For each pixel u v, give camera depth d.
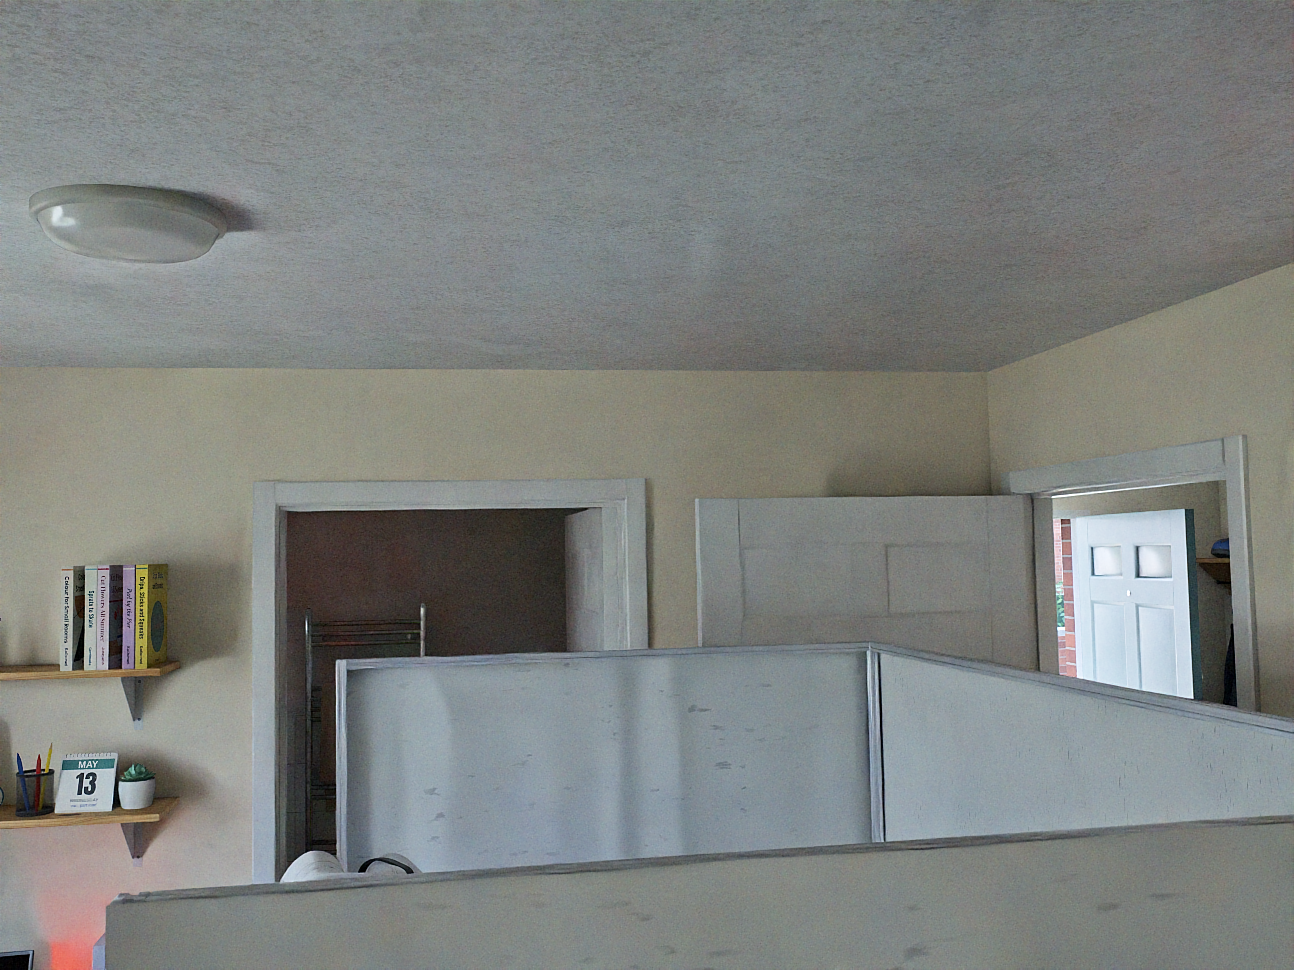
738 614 2.977
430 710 2.483
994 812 2.117
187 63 1.183
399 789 2.466
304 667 4.942
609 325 2.573
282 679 3.034
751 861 0.788
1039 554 3.176
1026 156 1.514
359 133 1.387
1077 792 1.847
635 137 1.418
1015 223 1.826
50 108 1.293
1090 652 5.392
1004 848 0.817
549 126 1.376
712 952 0.779
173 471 3.003
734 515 2.992
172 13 1.075
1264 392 2.193
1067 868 0.826
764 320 2.551
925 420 3.322
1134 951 0.834
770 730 2.613
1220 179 1.625
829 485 3.267
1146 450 2.555
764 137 1.426
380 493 3.065
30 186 1.557
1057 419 2.962
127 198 1.560
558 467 3.154
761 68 1.223
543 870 0.771
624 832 2.541
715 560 2.975
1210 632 5.585
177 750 2.961
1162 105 1.347
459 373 3.130
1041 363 3.041
